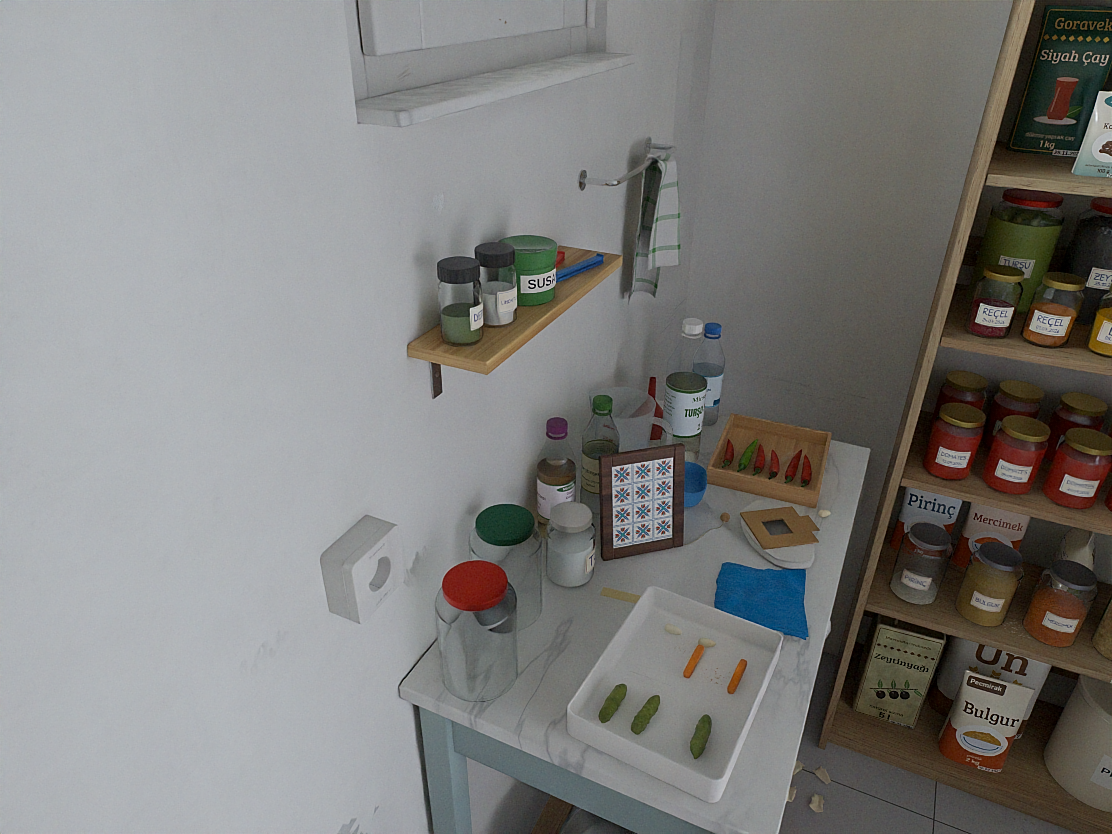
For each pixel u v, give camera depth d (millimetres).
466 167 907
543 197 1105
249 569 726
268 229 653
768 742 966
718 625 1111
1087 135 1247
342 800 976
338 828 983
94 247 519
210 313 618
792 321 1869
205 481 653
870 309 1777
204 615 687
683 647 1094
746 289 1883
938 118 1551
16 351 488
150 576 623
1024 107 1392
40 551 533
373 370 831
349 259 755
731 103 1706
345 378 791
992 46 1462
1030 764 1872
